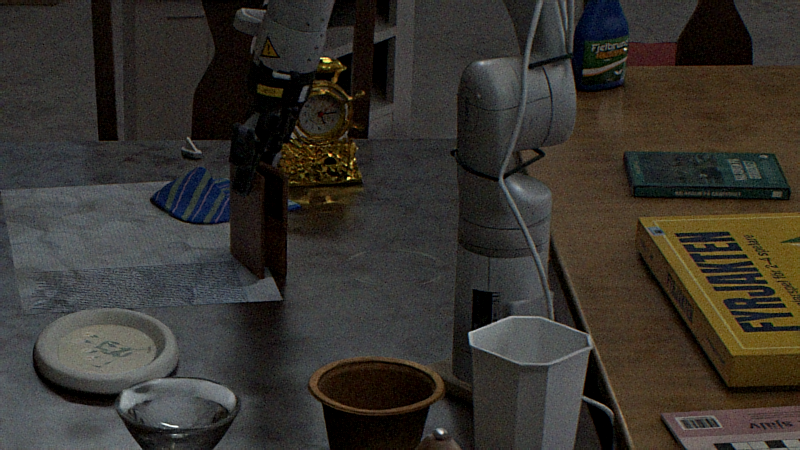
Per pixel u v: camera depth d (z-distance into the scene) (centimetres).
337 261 276.5
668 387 239.8
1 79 602.3
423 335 256.0
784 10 641.9
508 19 640.8
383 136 489.7
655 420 232.9
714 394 238.0
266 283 270.7
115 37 634.5
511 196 229.9
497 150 227.6
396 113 490.9
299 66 258.6
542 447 217.5
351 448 221.6
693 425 229.8
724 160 297.9
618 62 329.3
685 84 331.8
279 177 268.2
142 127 450.8
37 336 258.5
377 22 484.5
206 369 249.3
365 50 339.8
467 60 607.1
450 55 611.5
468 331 238.3
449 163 306.9
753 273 255.5
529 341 223.5
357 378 228.0
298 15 255.1
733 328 242.0
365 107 341.8
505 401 216.5
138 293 269.0
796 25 628.5
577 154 305.8
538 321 222.7
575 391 217.5
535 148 232.0
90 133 560.9
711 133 312.1
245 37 342.2
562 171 300.0
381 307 263.5
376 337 255.9
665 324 254.6
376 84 501.0
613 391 239.3
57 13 657.7
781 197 288.5
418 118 565.0
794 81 331.8
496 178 228.1
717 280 253.9
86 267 276.7
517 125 226.1
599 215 285.3
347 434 220.9
